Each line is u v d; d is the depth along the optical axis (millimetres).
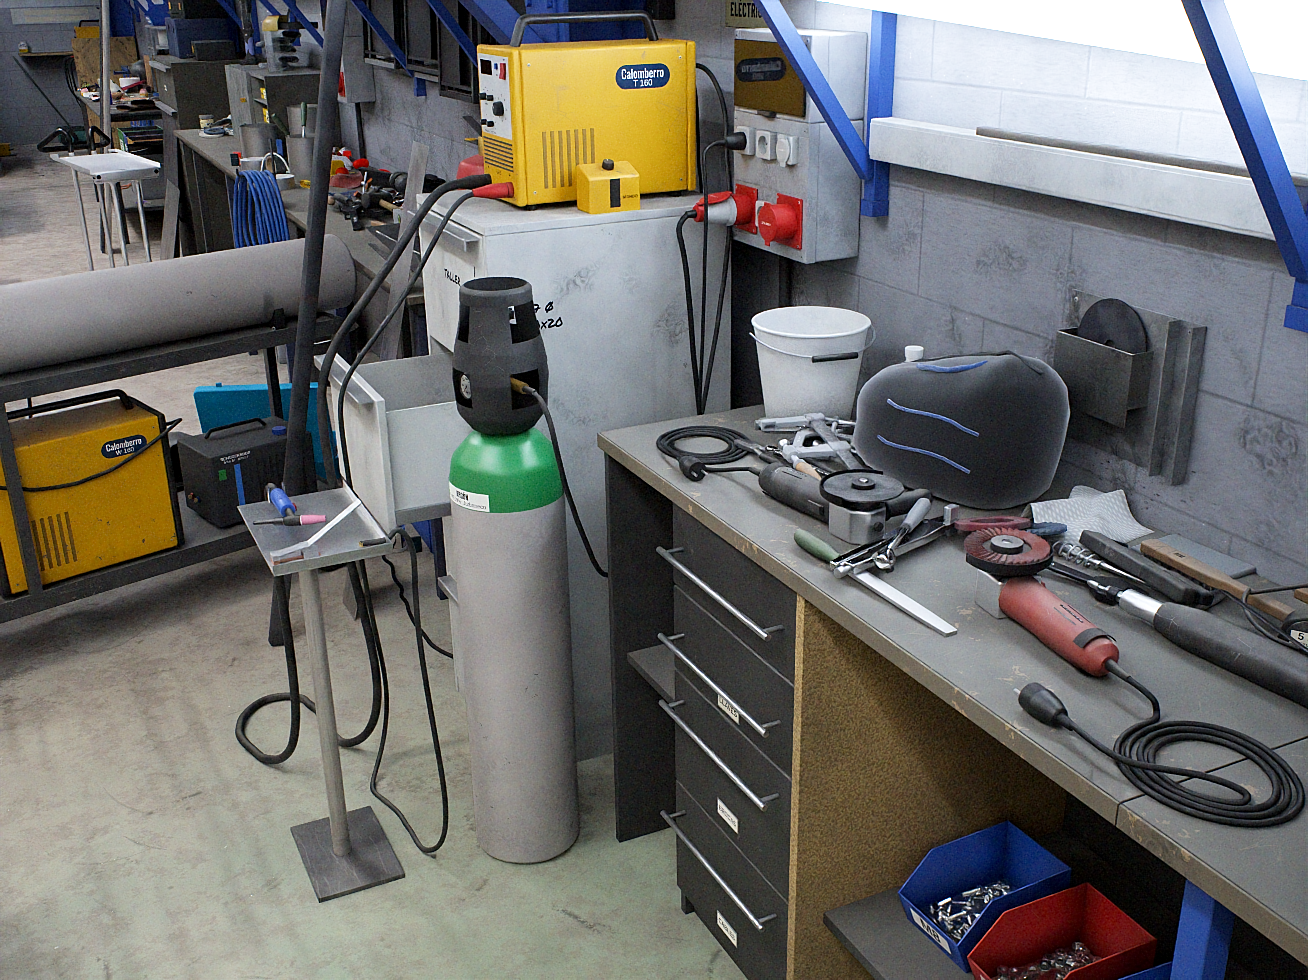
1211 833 1399
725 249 2953
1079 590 1937
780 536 2136
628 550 2724
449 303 3033
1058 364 2214
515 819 2852
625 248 2873
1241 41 1683
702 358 2925
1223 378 1975
